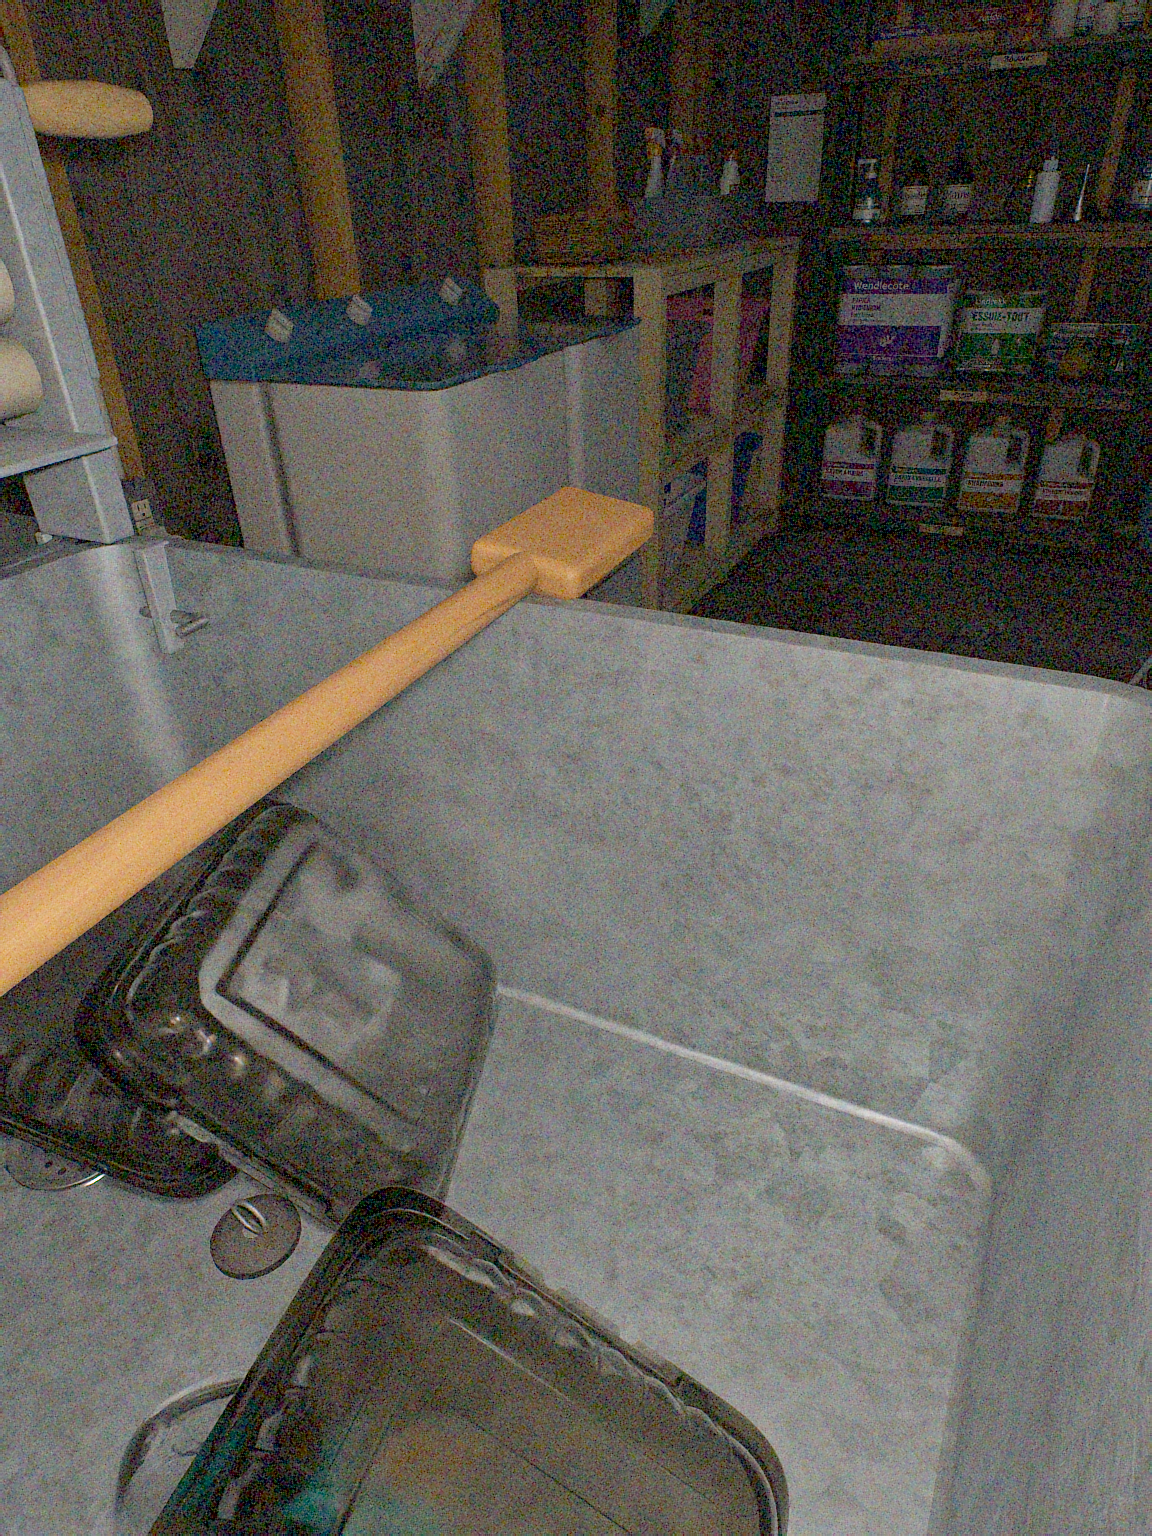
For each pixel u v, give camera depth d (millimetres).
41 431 621
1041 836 472
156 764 736
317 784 694
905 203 2863
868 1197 544
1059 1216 371
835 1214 536
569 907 634
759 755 523
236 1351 484
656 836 577
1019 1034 516
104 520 652
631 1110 600
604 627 533
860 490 3217
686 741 540
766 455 3190
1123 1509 221
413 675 450
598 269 2157
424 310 1887
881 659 471
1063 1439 282
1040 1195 418
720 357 2599
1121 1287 270
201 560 651
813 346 2990
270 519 1637
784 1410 452
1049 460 2928
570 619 540
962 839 491
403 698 622
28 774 650
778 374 3051
